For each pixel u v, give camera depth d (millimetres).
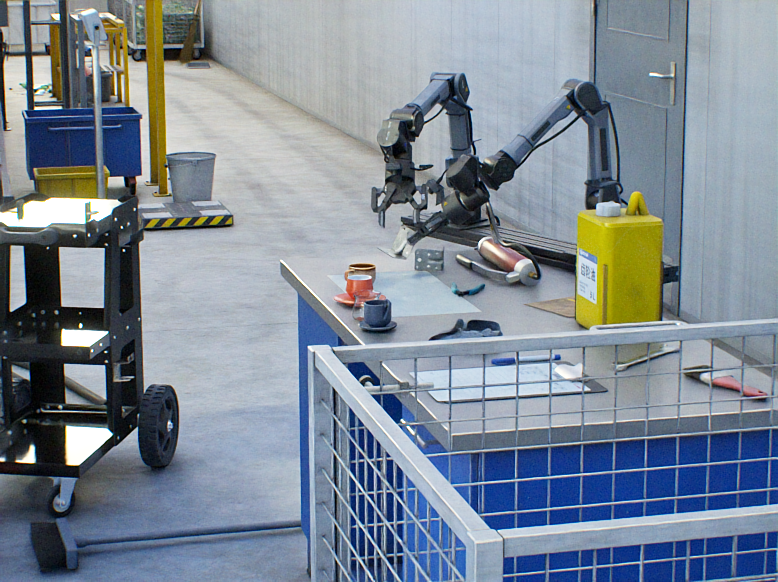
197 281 8462
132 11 20137
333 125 14320
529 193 9594
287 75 16121
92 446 5443
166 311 7842
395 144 4360
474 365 3543
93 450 5403
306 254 9104
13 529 5109
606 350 3658
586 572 3227
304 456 4639
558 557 3207
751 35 6861
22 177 11712
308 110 15268
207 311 7839
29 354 5230
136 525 5140
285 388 6590
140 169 10932
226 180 11548
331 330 4218
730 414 3211
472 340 2507
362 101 13295
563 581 3219
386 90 12558
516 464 2568
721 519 1773
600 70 8459
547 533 1729
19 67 19659
